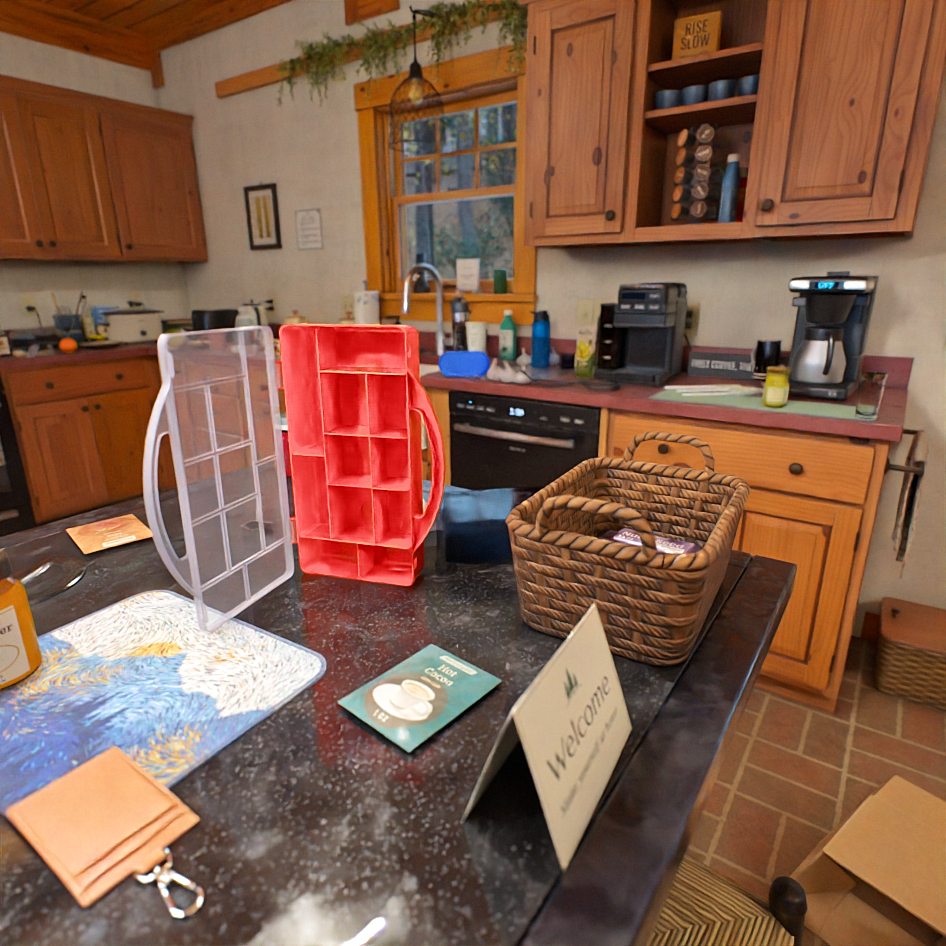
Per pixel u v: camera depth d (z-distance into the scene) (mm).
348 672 548
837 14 1592
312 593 687
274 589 696
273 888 354
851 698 1921
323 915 339
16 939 328
